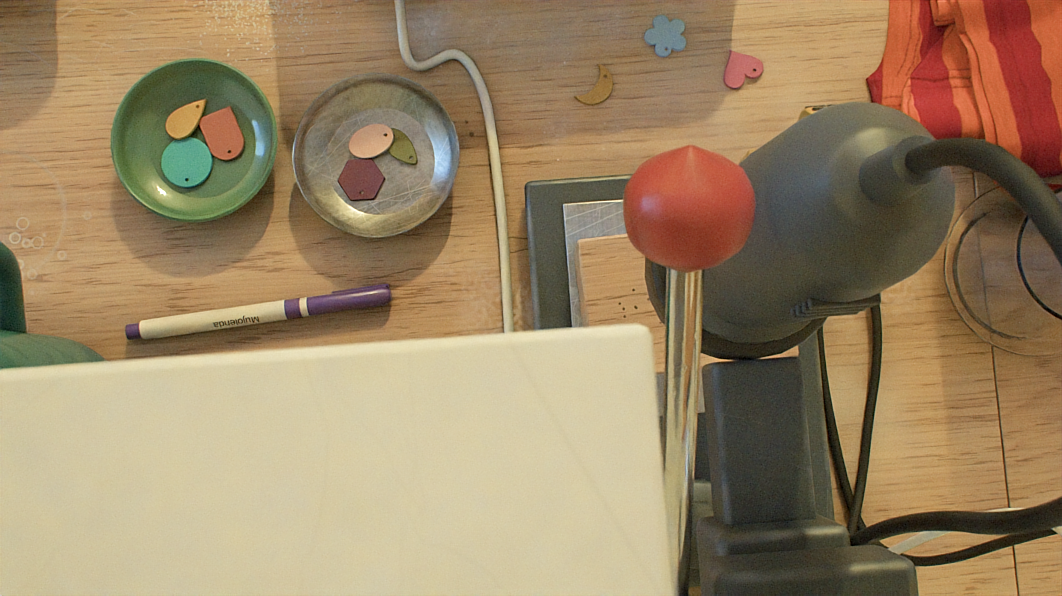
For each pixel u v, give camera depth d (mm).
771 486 359
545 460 114
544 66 588
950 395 574
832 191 225
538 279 556
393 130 580
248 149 579
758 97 587
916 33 588
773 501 359
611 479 114
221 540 113
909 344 576
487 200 581
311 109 567
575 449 114
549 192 560
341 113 580
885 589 278
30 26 588
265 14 589
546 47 588
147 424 114
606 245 510
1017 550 567
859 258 231
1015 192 170
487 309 577
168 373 115
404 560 113
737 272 280
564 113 585
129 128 572
